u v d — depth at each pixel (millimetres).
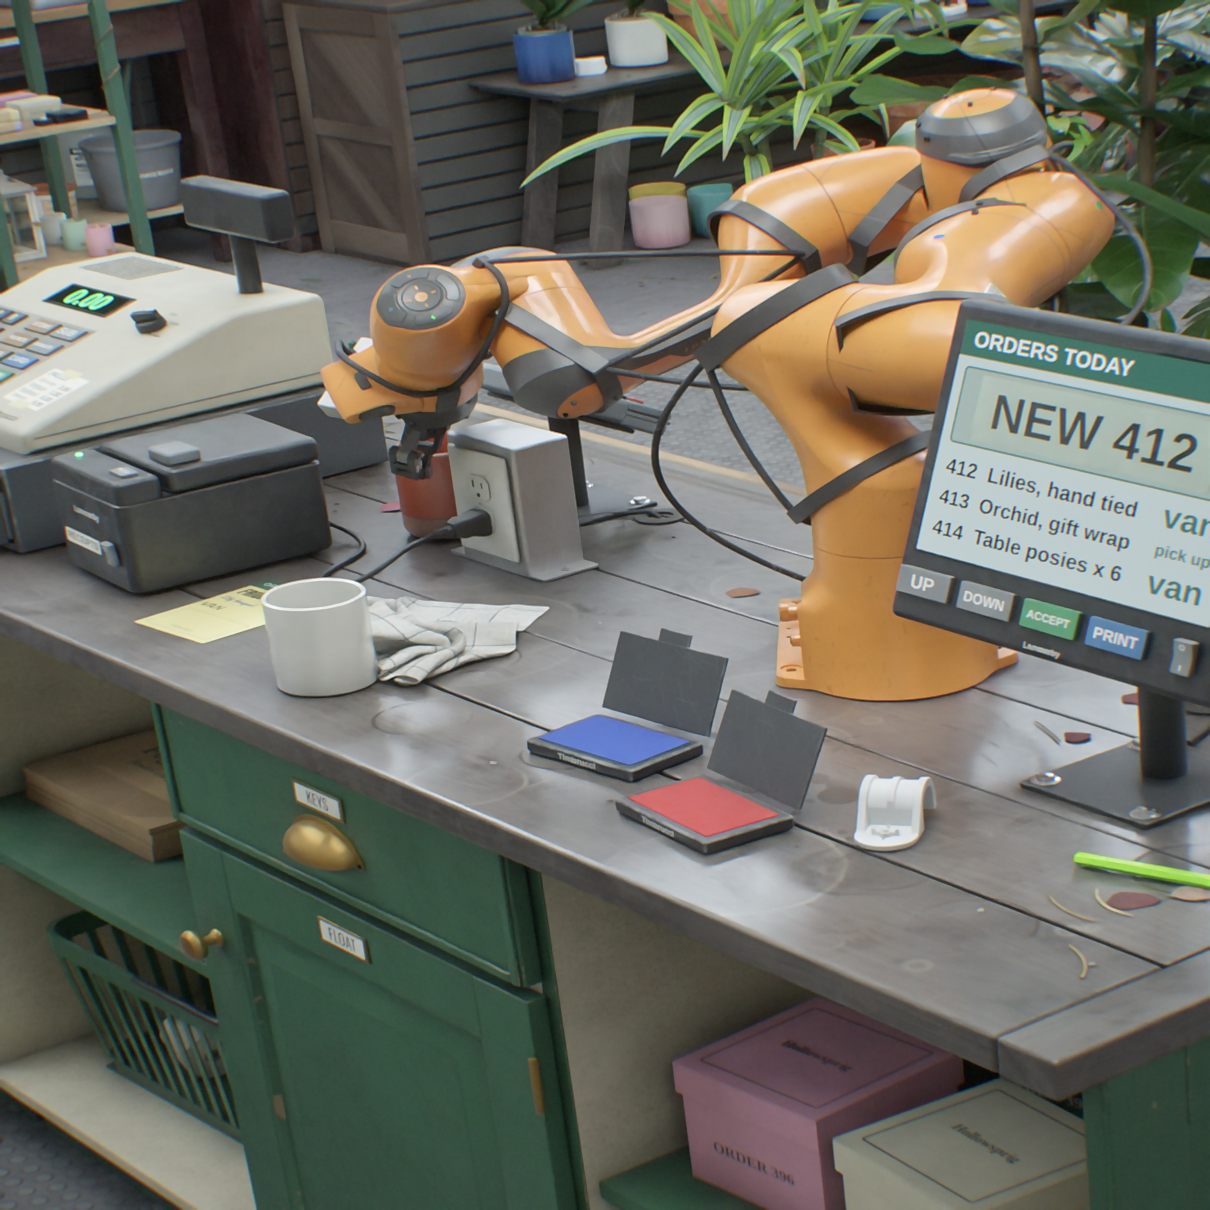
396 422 3317
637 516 2921
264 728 2474
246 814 2618
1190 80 4514
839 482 2352
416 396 2622
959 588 2166
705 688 2334
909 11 7444
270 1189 2880
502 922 2331
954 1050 1898
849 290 2327
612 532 2888
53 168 6389
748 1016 2484
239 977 2755
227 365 3046
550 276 2573
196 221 3119
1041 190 2453
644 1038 2424
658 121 7931
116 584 2828
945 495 2174
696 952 2428
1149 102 4491
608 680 2405
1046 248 2413
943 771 2267
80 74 8139
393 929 2503
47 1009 3453
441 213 7632
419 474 2775
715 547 2820
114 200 7803
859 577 2385
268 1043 2774
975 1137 2241
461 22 7495
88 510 2816
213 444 2843
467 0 7479
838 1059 2373
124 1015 3282
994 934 1997
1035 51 4400
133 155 6135
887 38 7812
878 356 2281
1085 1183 2187
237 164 8075
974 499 2153
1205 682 1998
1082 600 2079
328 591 2556
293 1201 2853
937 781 2249
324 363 3111
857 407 2328
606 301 7210
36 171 8157
